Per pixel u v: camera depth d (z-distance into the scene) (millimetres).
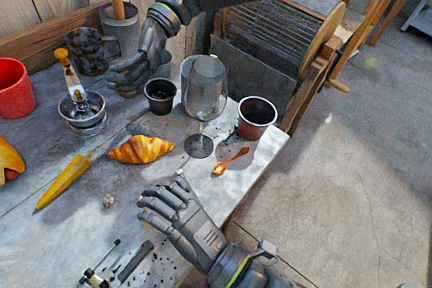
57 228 476
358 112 2056
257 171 602
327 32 1022
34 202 497
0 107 554
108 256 460
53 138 584
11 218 476
